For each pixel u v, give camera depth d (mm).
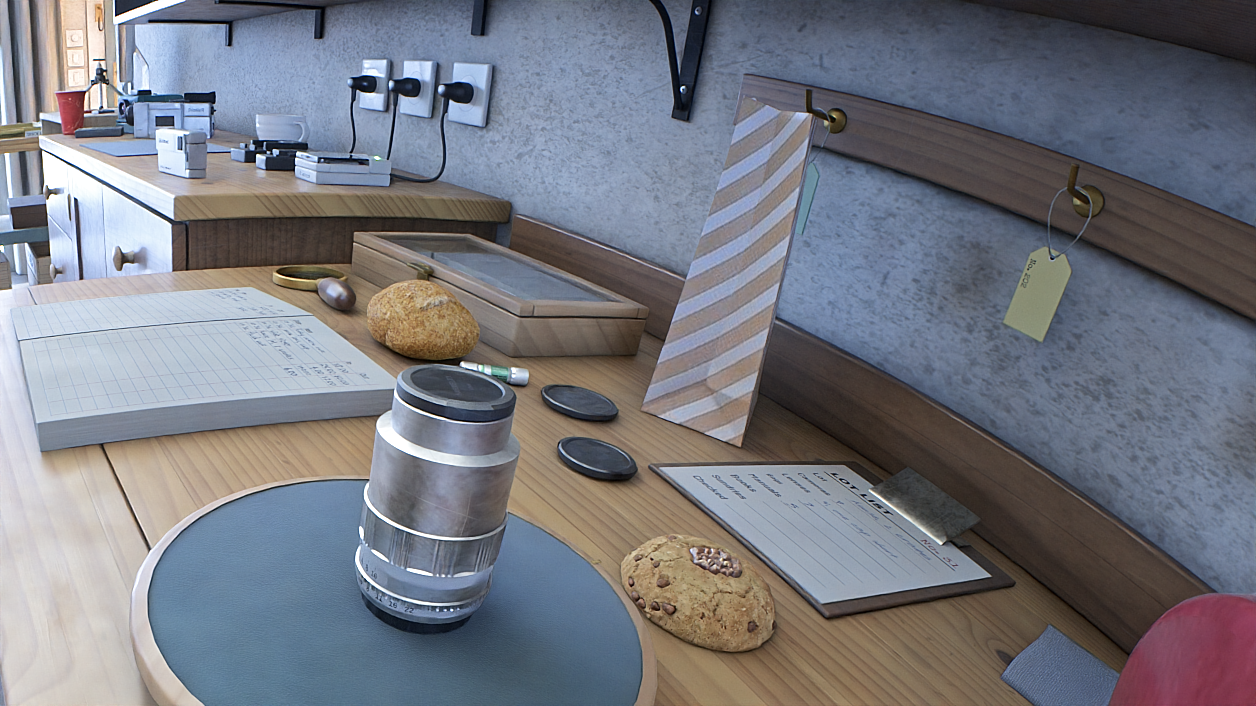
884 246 456
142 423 456
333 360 521
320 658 272
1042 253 316
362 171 858
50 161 1590
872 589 364
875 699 303
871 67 400
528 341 599
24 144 2183
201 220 807
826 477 470
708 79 545
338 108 1183
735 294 461
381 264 742
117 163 1043
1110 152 268
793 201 387
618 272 721
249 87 1491
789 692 305
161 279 764
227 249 840
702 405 512
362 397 484
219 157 1107
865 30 389
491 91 827
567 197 777
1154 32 202
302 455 448
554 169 779
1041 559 392
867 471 490
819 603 352
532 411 518
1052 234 327
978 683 314
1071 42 258
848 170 458
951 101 355
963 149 352
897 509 442
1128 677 159
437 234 790
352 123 1083
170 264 844
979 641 341
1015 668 323
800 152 368
